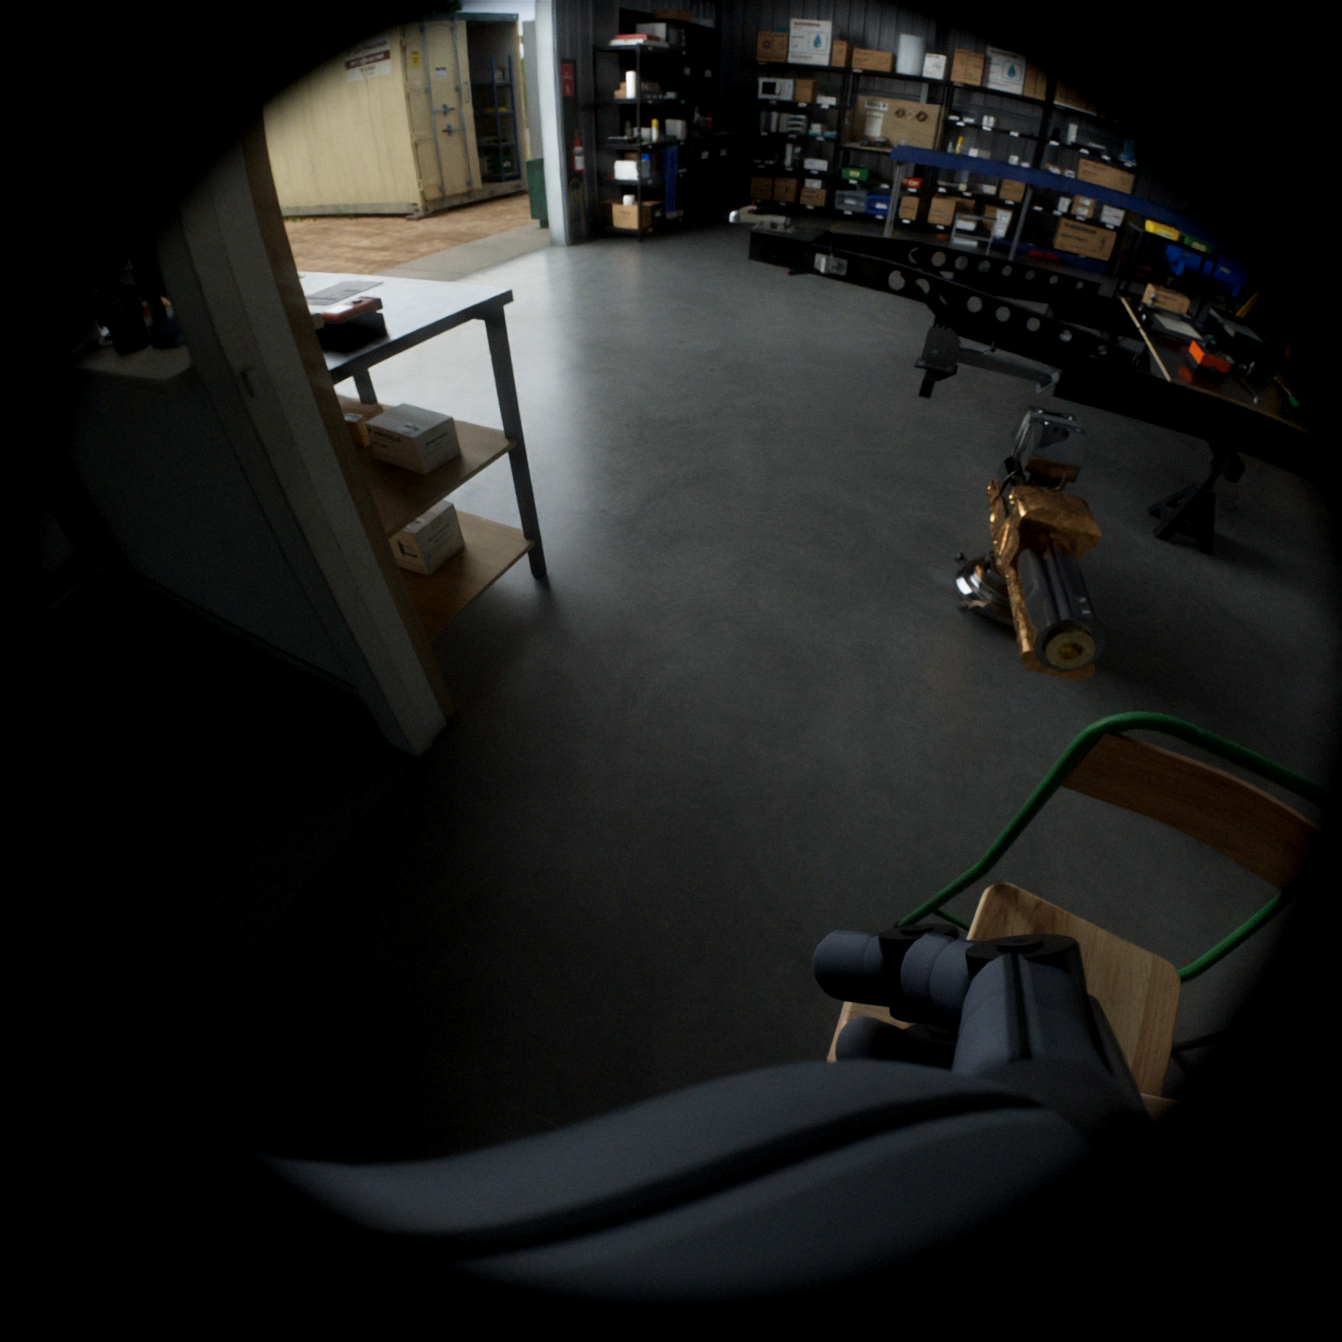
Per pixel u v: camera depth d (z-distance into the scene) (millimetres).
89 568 1822
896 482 2578
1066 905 1291
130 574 1979
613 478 2537
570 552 2168
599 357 3522
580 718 1643
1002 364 2320
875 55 5969
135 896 1219
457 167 7275
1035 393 3408
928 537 2293
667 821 1434
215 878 1274
